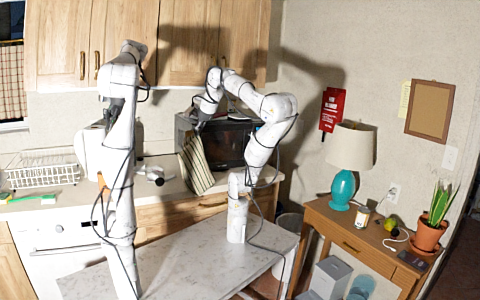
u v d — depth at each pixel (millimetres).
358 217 1232
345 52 1533
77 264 1075
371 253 1107
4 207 864
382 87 1338
